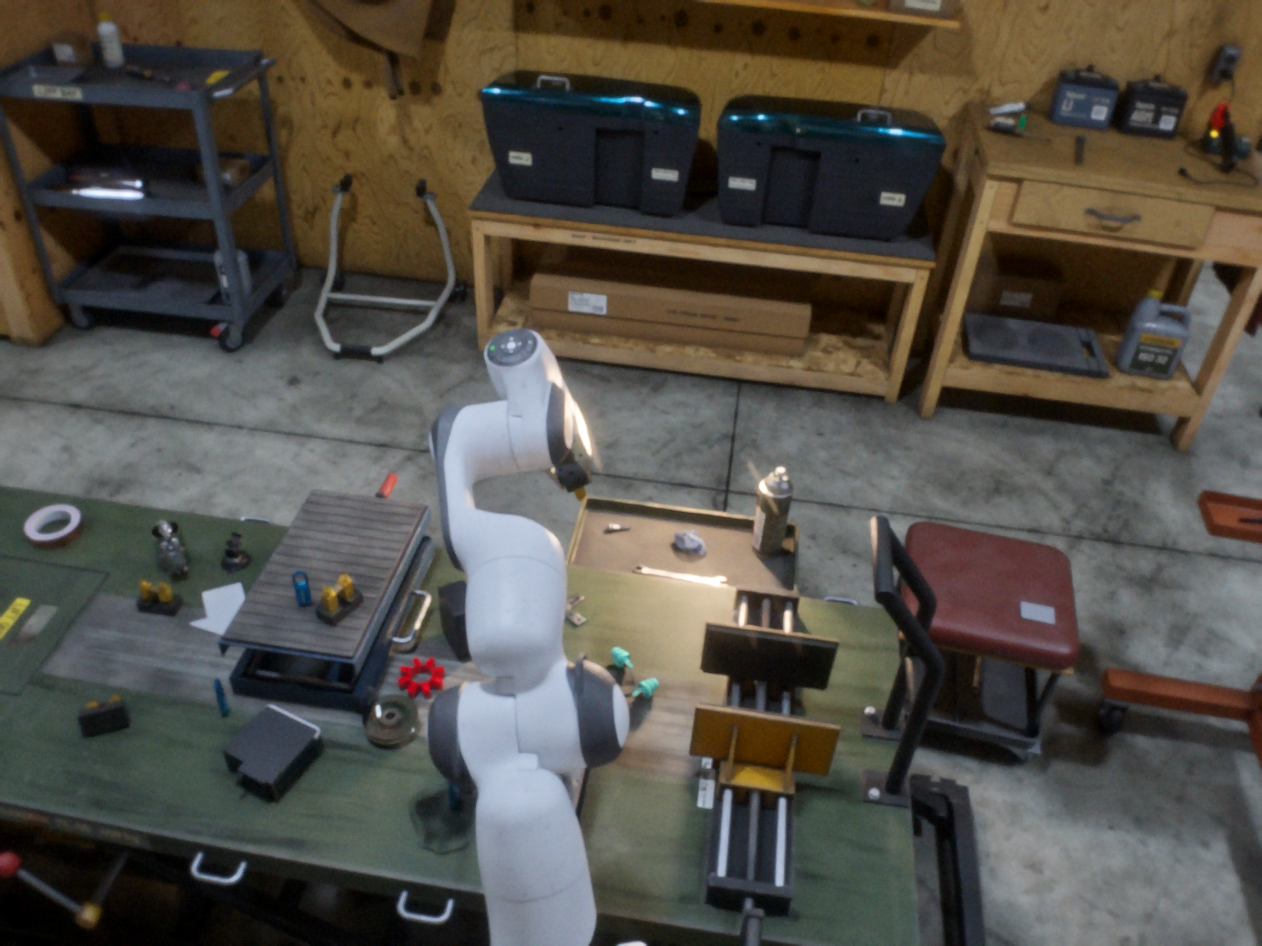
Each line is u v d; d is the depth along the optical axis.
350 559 1.781
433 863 1.488
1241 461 3.353
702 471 3.151
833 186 3.117
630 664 1.772
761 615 1.871
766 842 1.539
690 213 3.314
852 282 3.739
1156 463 3.314
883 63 3.247
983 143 2.973
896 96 3.306
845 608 1.941
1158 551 2.969
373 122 3.616
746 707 1.737
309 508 1.879
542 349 1.289
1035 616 2.146
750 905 1.424
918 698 1.474
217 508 2.898
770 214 3.237
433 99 3.534
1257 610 2.794
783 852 1.492
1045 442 3.371
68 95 3.001
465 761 1.053
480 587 1.082
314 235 3.937
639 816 1.568
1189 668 2.612
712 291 3.498
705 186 3.493
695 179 3.537
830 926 1.445
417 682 1.747
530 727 1.050
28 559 1.926
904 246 3.204
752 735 1.549
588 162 3.187
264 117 3.427
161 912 1.961
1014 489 3.163
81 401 3.268
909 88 3.283
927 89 3.277
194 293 3.574
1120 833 2.217
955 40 3.168
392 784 1.588
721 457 3.212
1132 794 2.299
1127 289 3.598
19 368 3.401
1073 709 2.488
